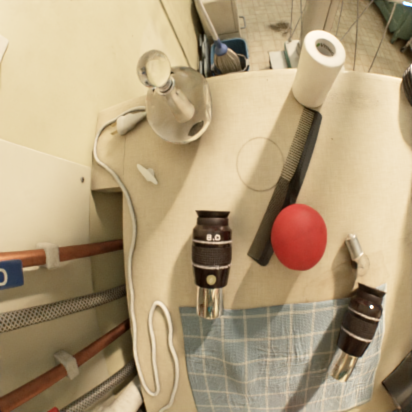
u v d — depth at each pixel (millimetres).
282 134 209
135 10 359
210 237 175
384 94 176
